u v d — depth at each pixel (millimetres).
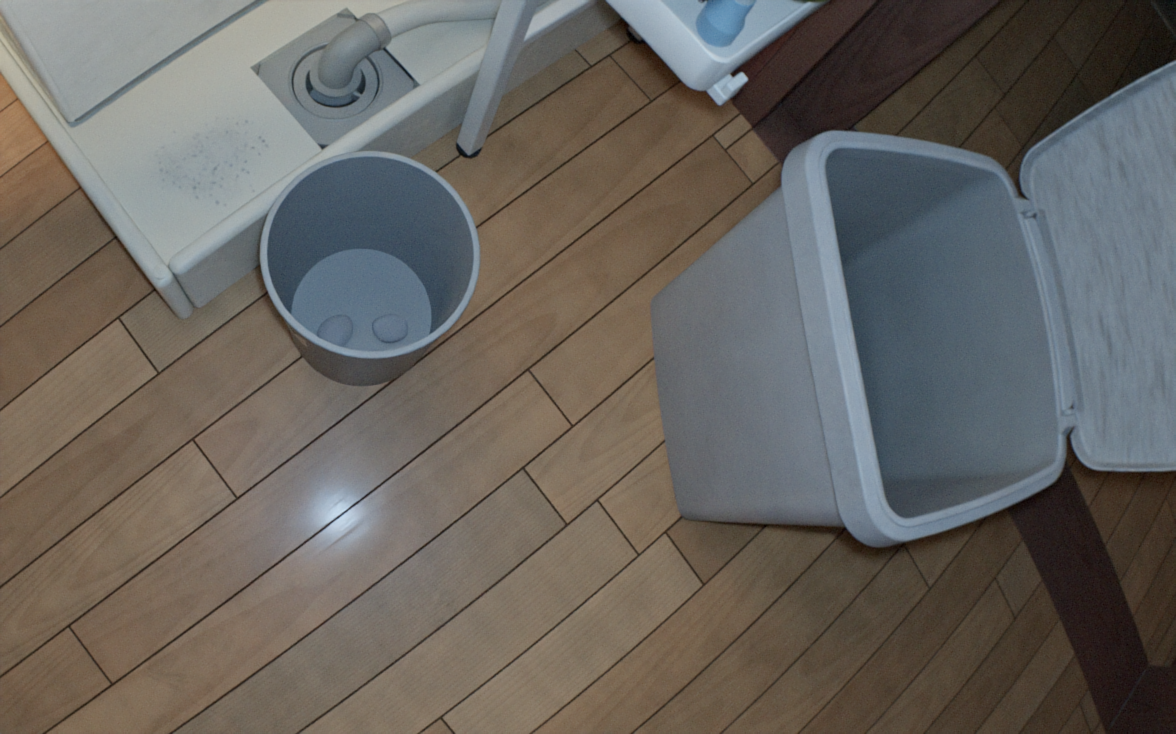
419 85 859
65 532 868
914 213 641
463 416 892
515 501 880
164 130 844
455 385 897
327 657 854
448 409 893
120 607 858
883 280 730
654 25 482
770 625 863
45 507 872
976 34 992
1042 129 972
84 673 847
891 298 723
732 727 846
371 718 845
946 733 841
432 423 891
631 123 946
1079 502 887
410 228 820
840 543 877
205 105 849
